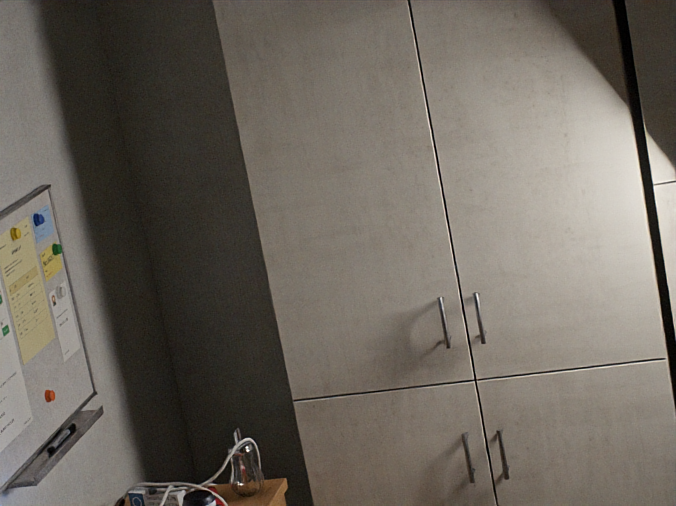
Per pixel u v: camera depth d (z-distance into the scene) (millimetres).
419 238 3797
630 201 3691
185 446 4497
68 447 3621
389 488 3956
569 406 3828
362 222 3811
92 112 4173
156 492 3857
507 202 3740
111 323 4121
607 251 3727
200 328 4444
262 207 3845
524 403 3846
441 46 3683
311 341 3902
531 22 3635
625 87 3633
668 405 3786
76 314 3893
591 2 3602
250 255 4370
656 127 3641
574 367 3804
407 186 3773
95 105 4198
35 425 3614
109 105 4287
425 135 3737
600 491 3864
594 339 3780
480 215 3759
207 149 4322
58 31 4032
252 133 3807
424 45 3689
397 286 3833
